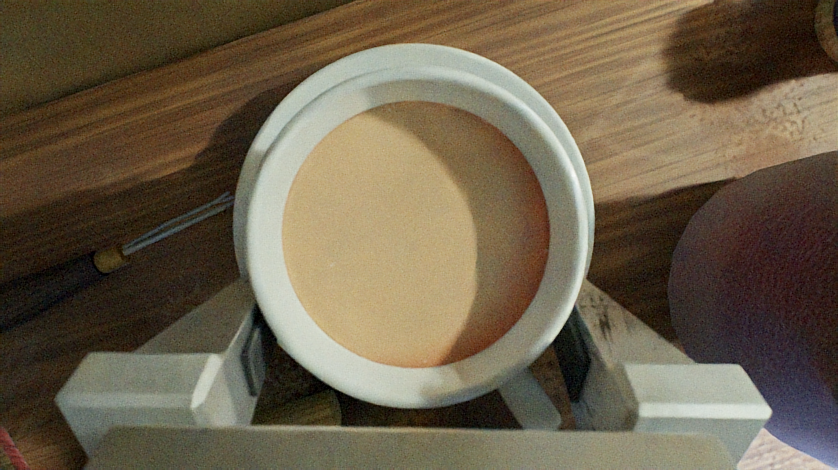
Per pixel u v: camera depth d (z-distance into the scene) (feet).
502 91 0.359
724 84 0.597
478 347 0.410
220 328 0.347
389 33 0.588
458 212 0.405
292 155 0.376
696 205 0.606
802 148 0.605
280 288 0.384
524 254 0.408
